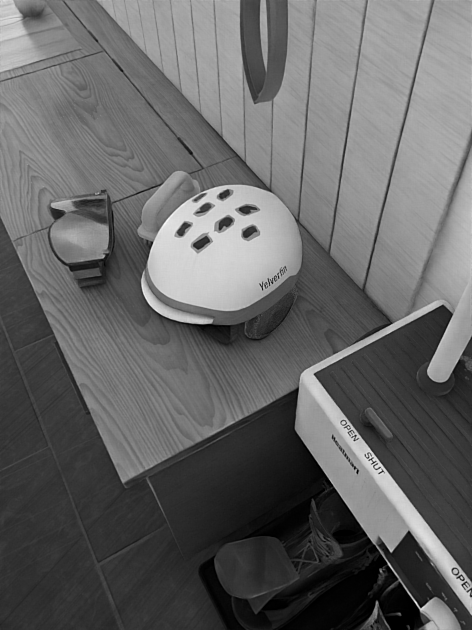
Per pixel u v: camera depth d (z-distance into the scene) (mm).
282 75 751
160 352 843
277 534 1161
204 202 765
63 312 892
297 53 781
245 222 743
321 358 833
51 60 1347
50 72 1315
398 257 775
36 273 942
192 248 729
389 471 587
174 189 943
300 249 817
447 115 586
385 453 599
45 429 1318
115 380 816
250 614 1013
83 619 1078
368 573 1114
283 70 743
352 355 673
